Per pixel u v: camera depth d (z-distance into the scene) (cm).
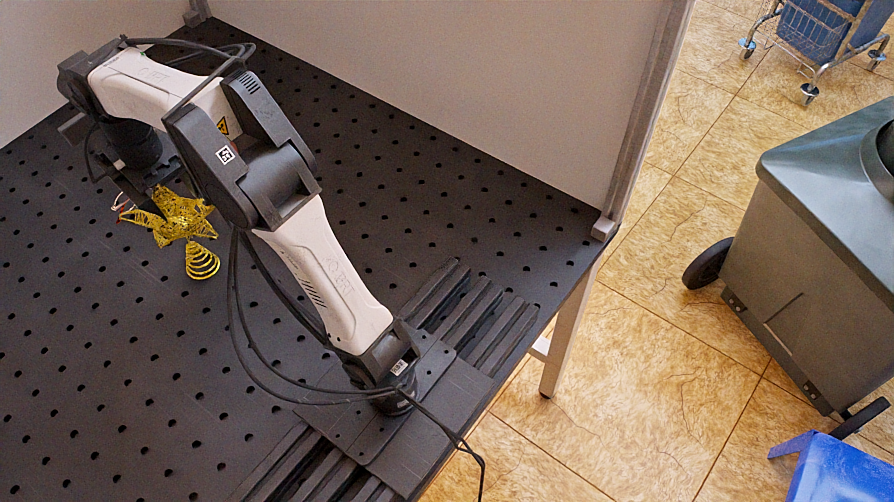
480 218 109.6
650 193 207.8
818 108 232.2
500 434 160.9
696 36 257.6
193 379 92.3
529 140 109.0
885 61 249.8
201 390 91.3
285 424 88.2
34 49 117.5
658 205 204.7
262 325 97.5
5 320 98.2
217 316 98.5
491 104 108.7
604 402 165.6
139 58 64.4
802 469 132.8
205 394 90.9
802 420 161.6
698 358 172.7
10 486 82.7
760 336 173.9
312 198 62.3
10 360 94.0
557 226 108.3
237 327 97.4
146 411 89.4
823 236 125.9
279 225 60.2
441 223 109.0
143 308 99.5
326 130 122.7
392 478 79.2
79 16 121.7
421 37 107.9
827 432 159.4
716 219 201.1
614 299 184.1
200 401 90.3
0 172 117.7
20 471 83.9
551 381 157.0
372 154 118.8
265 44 139.0
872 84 241.1
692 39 256.4
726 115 229.5
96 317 98.6
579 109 97.3
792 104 233.3
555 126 103.0
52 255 105.8
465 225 108.7
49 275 103.3
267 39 138.3
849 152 130.6
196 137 54.2
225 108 58.9
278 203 60.7
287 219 60.8
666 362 172.2
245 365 65.8
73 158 119.4
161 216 88.1
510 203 112.5
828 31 218.2
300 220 62.3
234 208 58.4
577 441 159.6
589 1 83.2
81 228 109.2
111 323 98.4
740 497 150.6
